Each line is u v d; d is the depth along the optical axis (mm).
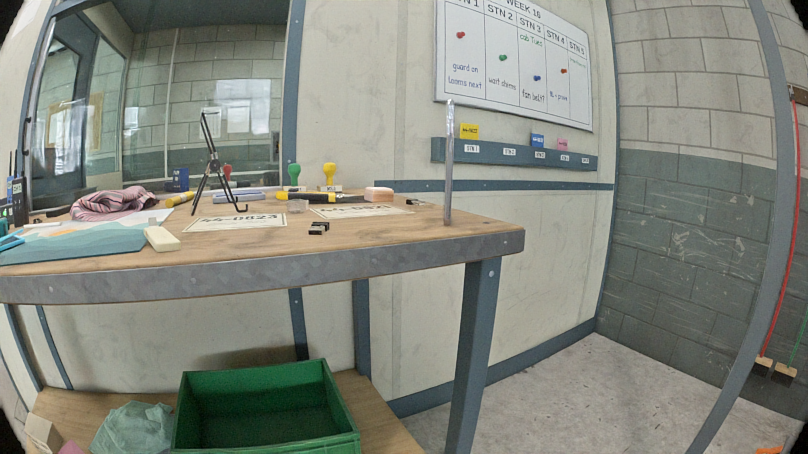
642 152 1488
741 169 947
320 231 377
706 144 1120
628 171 1588
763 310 378
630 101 1499
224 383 713
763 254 847
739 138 929
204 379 687
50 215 444
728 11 733
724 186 1054
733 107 923
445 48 987
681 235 1312
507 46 1103
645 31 1283
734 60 830
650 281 1494
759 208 866
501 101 1131
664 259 1412
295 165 758
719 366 1025
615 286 1711
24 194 336
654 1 1153
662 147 1368
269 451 492
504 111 1143
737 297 984
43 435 234
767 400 636
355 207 581
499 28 1071
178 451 412
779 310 715
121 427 524
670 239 1376
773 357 691
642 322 1530
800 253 609
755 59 696
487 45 1060
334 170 791
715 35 884
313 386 823
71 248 248
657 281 1452
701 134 1137
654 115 1378
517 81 1152
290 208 512
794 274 642
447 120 412
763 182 829
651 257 1489
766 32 249
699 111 1120
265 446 495
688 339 1241
